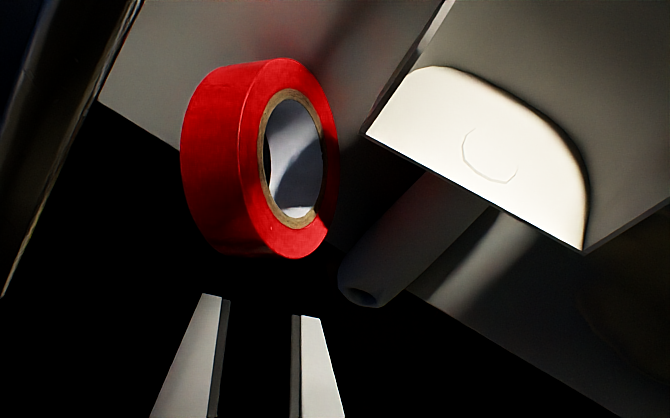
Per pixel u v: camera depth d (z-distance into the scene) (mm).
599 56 183
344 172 250
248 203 190
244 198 189
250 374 2288
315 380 143
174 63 239
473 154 193
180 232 1875
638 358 272
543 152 201
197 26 225
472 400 2018
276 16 214
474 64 201
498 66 199
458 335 1752
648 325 257
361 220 264
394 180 246
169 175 1731
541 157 200
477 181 190
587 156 203
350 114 232
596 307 259
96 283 2188
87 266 2135
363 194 255
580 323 268
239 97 192
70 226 2015
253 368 2255
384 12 203
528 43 189
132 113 261
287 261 1824
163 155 1688
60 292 2300
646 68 177
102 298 2240
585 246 191
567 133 206
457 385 1987
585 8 174
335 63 220
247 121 191
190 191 195
